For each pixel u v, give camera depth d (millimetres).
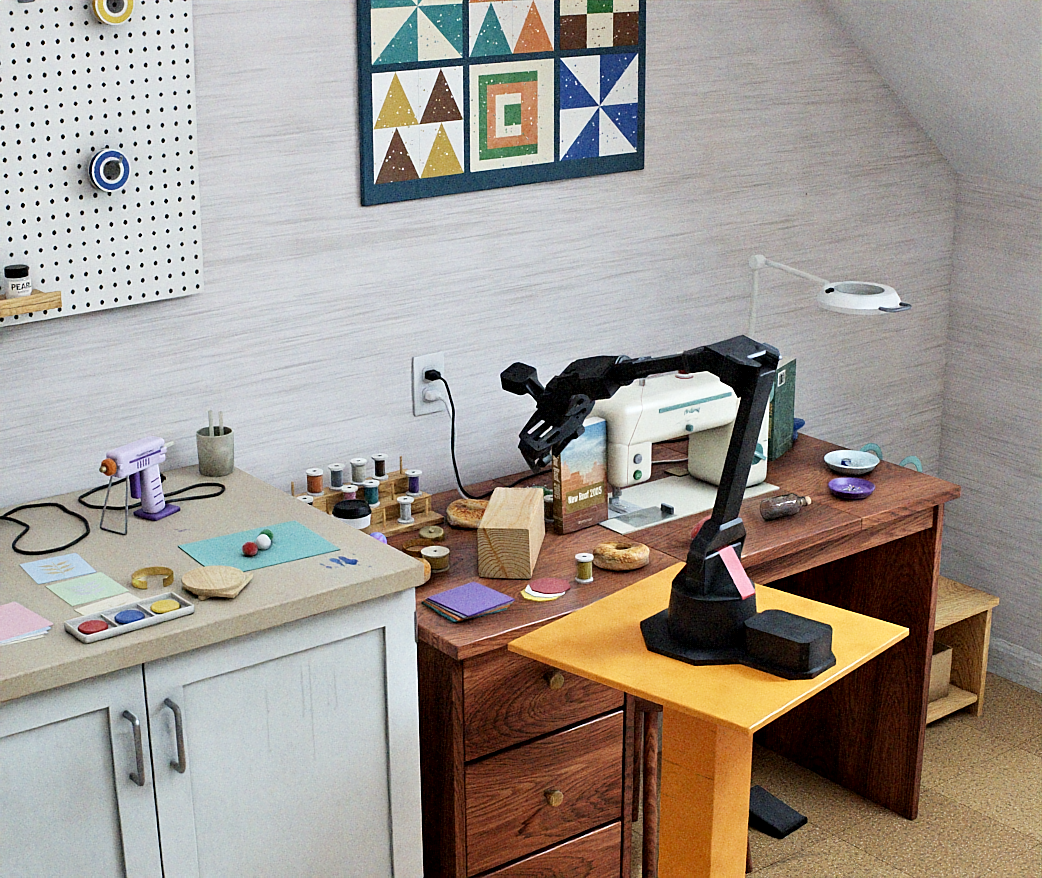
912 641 3546
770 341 3871
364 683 2627
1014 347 4096
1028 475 4136
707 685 2480
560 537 3149
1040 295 4006
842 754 3770
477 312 3355
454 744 2794
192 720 2453
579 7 3306
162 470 3019
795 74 3720
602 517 3209
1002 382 4145
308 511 2810
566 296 3481
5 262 2709
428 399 3317
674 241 3622
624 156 3465
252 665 2494
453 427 3276
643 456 3192
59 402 2867
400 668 2653
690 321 3706
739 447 2497
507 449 3484
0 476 2832
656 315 3642
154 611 2408
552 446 2883
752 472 3371
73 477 2916
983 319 4154
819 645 2507
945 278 4197
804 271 3884
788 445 3610
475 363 3383
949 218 4152
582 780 2998
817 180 3840
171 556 2625
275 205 3028
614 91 3409
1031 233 3991
